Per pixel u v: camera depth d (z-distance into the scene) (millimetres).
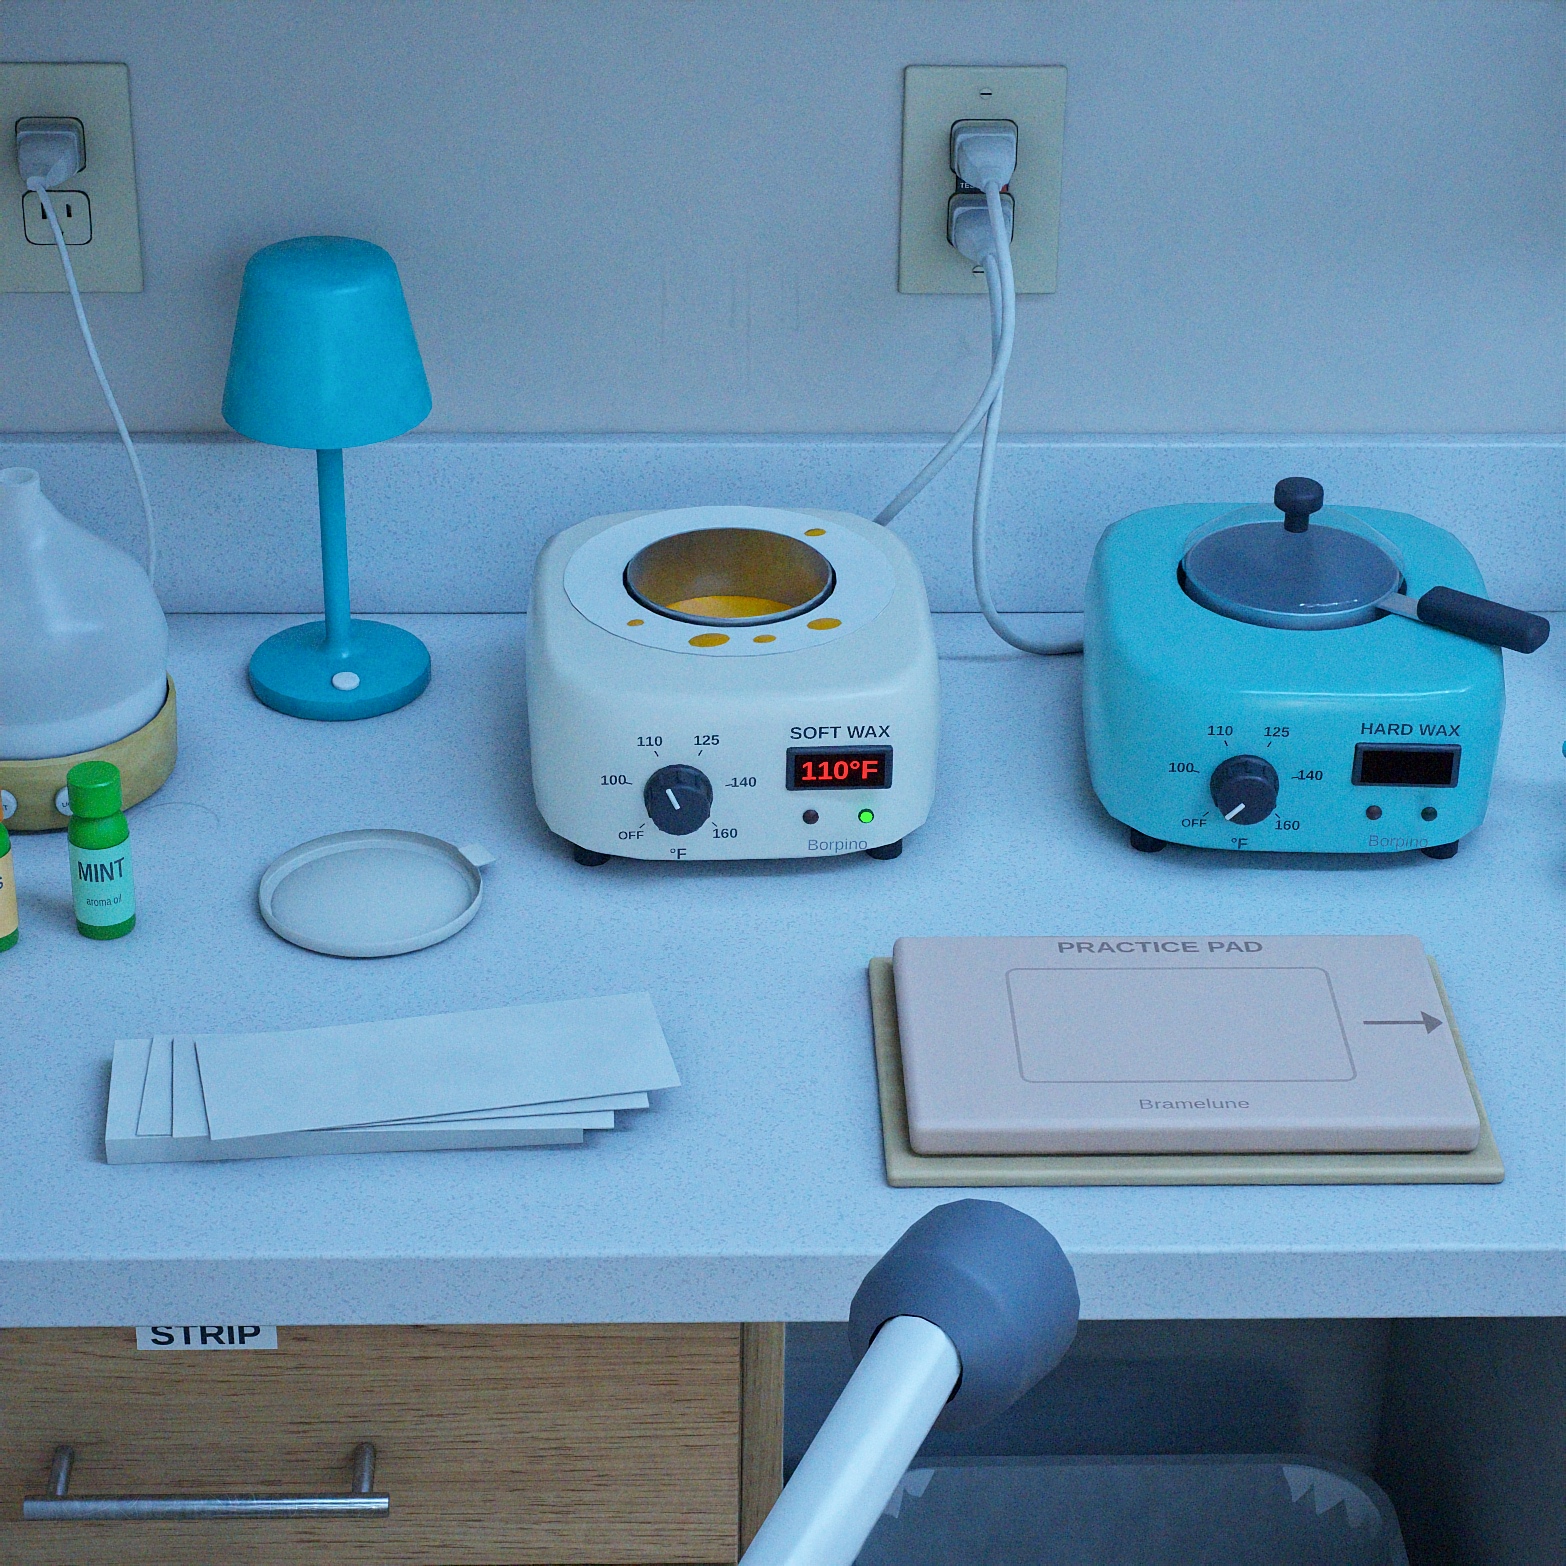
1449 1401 2112
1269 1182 1597
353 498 2004
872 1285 1027
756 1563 955
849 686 1767
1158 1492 2094
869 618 1823
